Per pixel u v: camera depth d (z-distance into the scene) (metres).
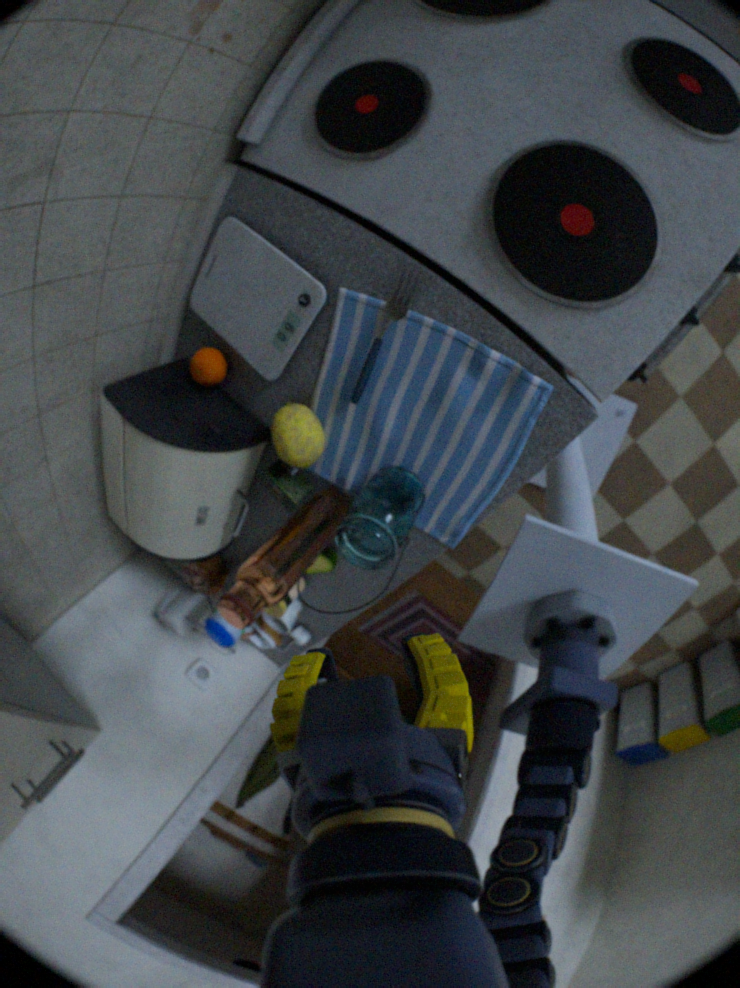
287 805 1.982
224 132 0.310
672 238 0.232
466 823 0.945
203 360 0.506
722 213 0.183
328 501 0.557
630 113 0.172
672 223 0.223
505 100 0.224
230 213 0.415
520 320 0.353
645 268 0.259
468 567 1.718
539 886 0.150
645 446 1.108
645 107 0.158
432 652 0.148
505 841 0.224
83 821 0.415
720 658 1.182
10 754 0.186
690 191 0.191
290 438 0.475
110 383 0.506
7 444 0.353
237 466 0.561
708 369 0.871
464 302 0.370
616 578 0.475
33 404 0.369
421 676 0.134
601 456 1.194
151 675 0.830
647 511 1.206
